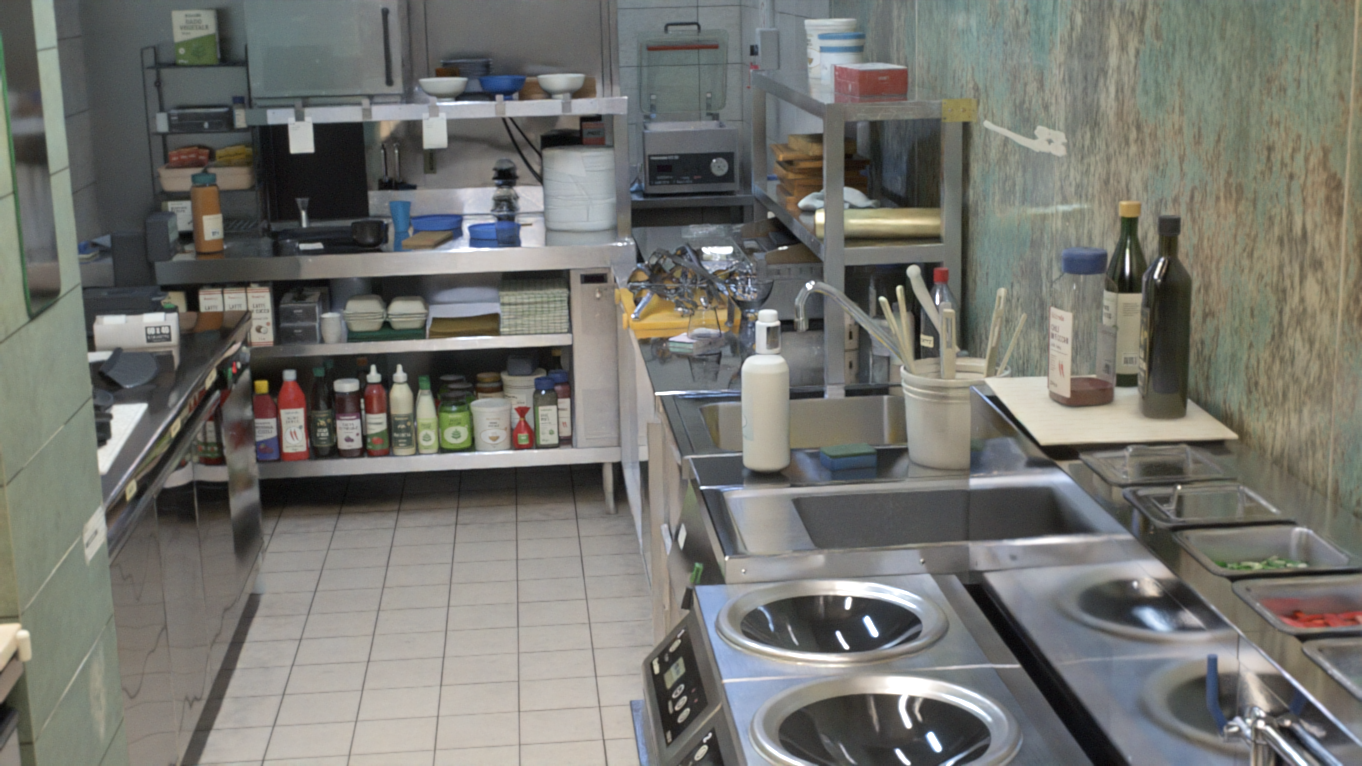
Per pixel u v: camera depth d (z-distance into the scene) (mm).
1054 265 3489
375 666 4893
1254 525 2236
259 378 6586
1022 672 2615
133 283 5012
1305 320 2378
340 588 5513
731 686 2582
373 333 5998
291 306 5933
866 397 4087
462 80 5917
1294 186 2393
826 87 4541
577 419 6068
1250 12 2510
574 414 6230
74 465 3076
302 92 5849
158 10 6328
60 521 2968
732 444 4079
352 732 4476
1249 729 1820
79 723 3032
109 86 6369
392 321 6018
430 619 5233
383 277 6545
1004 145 3809
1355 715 1662
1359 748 1606
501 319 6009
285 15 5791
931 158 4486
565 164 6151
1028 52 3600
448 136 6520
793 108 6680
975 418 2944
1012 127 3741
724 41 7800
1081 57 3266
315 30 5809
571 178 6165
